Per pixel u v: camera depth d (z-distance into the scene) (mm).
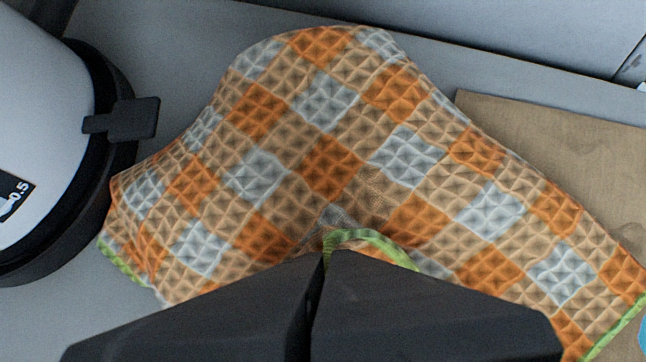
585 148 211
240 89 195
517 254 178
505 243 177
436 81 246
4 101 183
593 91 227
